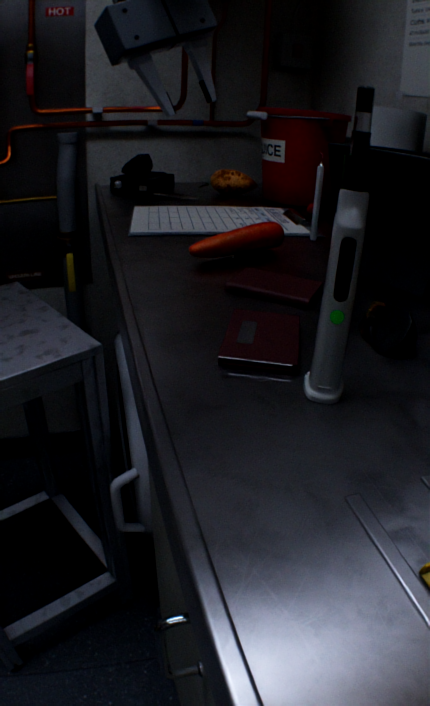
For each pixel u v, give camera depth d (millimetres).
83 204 1189
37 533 1254
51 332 748
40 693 839
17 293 893
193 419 312
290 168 938
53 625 904
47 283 1267
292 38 1065
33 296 881
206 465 273
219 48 1076
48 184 1135
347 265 288
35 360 667
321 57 1119
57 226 1197
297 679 160
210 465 273
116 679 896
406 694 151
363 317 474
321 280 566
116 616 1045
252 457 281
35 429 1091
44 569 1147
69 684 870
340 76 1052
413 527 232
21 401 657
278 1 1041
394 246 517
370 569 209
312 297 494
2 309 823
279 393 344
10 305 840
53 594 1081
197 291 514
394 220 499
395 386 358
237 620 185
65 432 1523
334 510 244
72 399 1477
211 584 193
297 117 856
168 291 511
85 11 939
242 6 1029
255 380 358
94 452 796
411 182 459
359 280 576
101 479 834
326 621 184
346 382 361
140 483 789
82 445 1567
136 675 910
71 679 882
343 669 163
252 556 216
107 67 1031
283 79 1159
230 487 258
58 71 999
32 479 1446
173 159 1199
